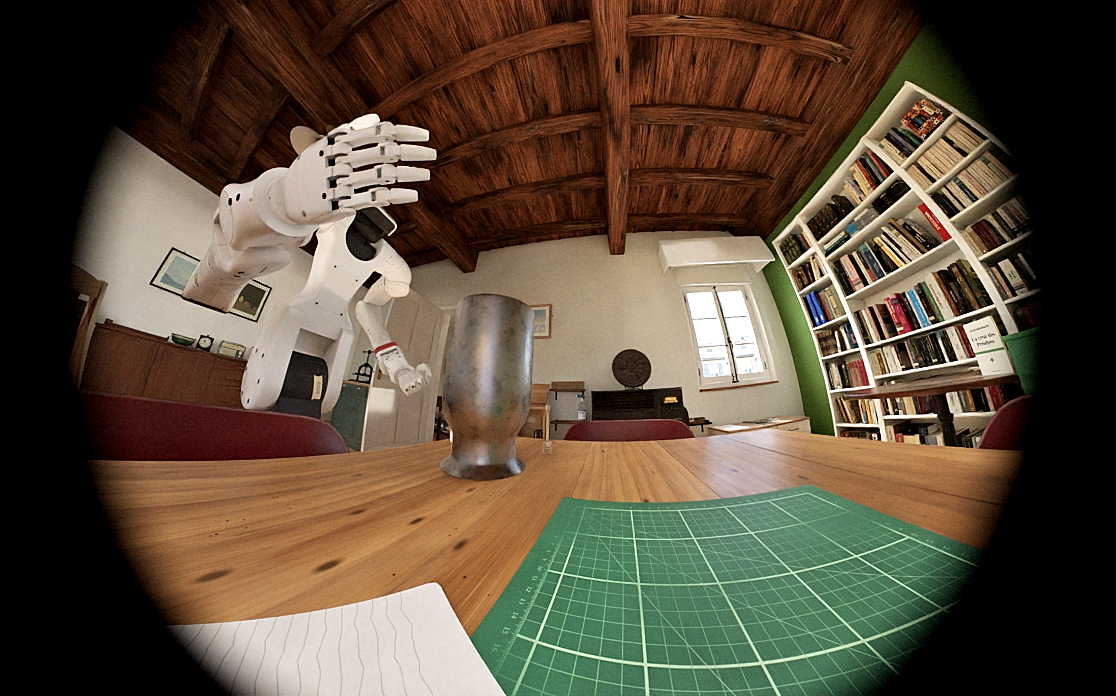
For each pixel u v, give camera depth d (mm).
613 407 1585
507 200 2077
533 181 1972
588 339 2243
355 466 203
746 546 85
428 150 142
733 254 1890
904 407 476
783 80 716
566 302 2455
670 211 2222
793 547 67
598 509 177
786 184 1329
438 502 172
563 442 535
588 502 193
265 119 713
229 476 76
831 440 211
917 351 434
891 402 559
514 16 685
